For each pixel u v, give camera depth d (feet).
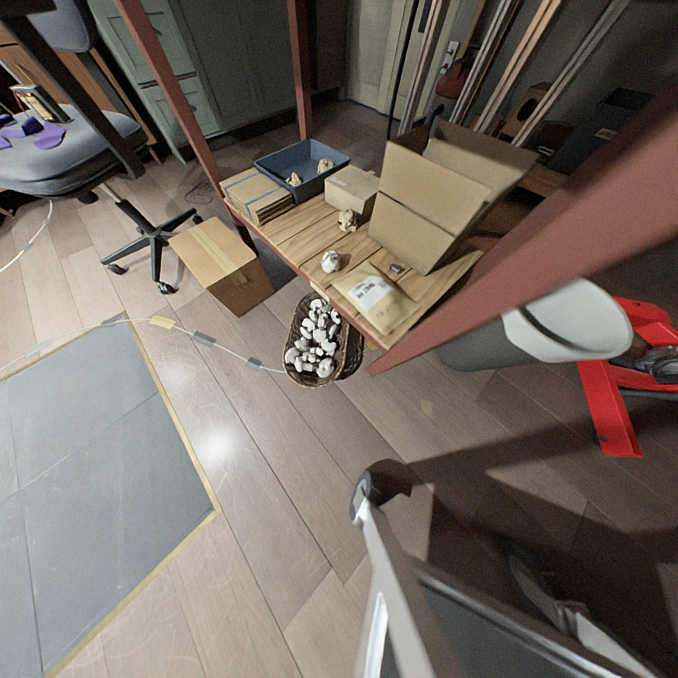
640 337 2.407
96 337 2.453
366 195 1.803
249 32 3.693
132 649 1.357
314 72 5.232
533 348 1.283
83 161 1.558
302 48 1.784
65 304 2.683
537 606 1.252
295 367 2.146
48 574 1.523
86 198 2.000
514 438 1.922
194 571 1.525
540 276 0.442
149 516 1.675
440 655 0.555
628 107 2.717
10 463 1.854
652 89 2.802
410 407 2.057
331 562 1.542
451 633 0.809
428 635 0.598
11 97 3.302
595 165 1.012
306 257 1.769
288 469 1.819
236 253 2.069
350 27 4.974
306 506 1.698
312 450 1.887
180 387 2.166
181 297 2.725
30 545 1.599
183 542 1.597
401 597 0.699
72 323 2.546
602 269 2.914
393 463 1.836
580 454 1.860
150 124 4.439
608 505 1.689
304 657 1.337
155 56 1.308
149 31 1.233
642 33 2.635
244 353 2.343
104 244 3.226
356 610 1.431
